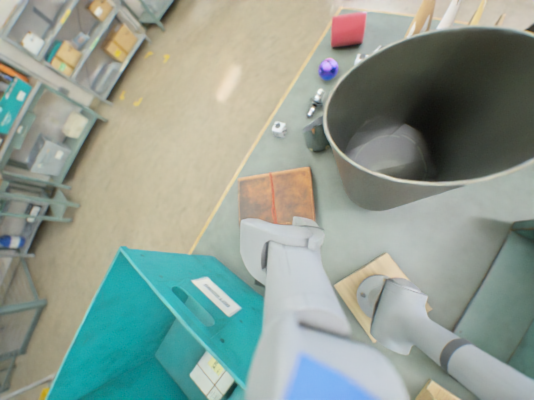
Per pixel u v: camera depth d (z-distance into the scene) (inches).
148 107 84.71
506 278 12.98
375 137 14.42
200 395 19.31
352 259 17.36
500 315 12.66
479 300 13.33
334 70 20.24
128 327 16.06
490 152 8.99
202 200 63.15
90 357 13.95
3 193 63.25
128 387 17.72
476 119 9.88
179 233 63.81
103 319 13.40
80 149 100.49
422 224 15.95
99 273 74.59
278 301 5.12
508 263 13.11
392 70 9.62
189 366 20.41
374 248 16.91
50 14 71.39
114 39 84.95
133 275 13.90
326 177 19.68
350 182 11.55
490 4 43.84
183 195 66.44
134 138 83.55
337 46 21.55
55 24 67.90
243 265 20.87
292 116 22.44
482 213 14.51
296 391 2.55
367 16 21.68
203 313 21.11
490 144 9.15
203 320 20.95
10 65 65.07
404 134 13.91
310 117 21.22
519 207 13.65
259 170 22.50
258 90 64.42
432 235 15.52
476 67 8.40
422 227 15.90
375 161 14.86
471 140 10.45
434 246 15.32
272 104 61.27
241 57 70.65
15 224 96.09
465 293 13.91
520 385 4.99
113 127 92.15
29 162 86.63
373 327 11.95
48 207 101.81
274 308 5.00
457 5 13.98
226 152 63.67
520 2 41.22
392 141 14.22
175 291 19.37
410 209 16.50
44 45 66.82
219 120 67.66
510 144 7.90
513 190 13.99
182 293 20.63
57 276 85.65
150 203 71.47
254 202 20.92
